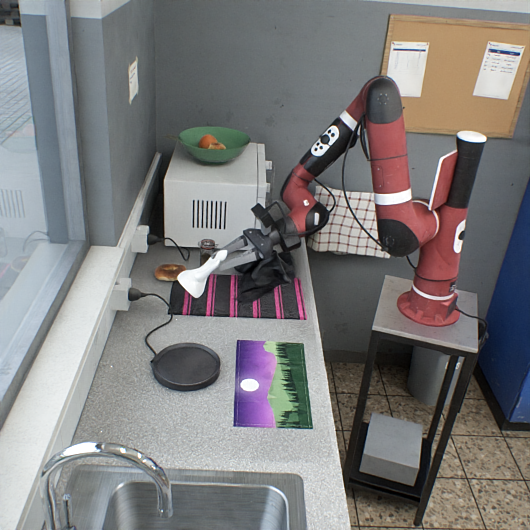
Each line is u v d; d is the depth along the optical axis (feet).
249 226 7.004
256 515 4.360
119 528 4.264
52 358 4.325
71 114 5.034
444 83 7.839
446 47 7.608
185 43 7.606
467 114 8.051
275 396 5.044
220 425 4.720
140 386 5.048
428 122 8.105
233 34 7.554
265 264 6.546
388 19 7.471
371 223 8.635
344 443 8.628
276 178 8.551
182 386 4.995
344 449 8.528
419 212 5.821
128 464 4.322
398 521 7.531
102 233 5.757
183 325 5.842
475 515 7.680
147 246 6.737
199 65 7.746
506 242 9.099
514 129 8.199
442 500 7.856
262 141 8.271
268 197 8.700
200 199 6.826
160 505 3.140
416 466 7.277
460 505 7.803
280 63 7.739
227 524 4.401
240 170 7.115
